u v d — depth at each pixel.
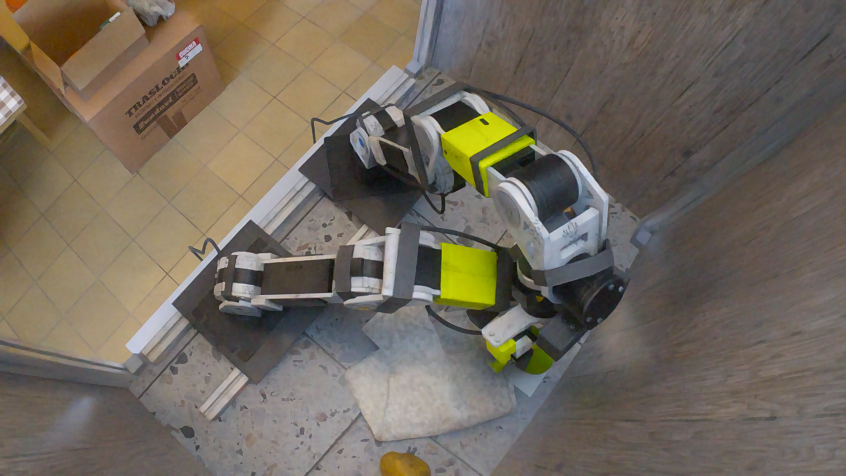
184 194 1.958
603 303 0.441
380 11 2.238
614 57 0.706
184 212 1.933
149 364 0.874
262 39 2.201
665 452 0.399
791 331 0.334
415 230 0.582
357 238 0.911
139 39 1.645
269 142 2.023
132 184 1.981
